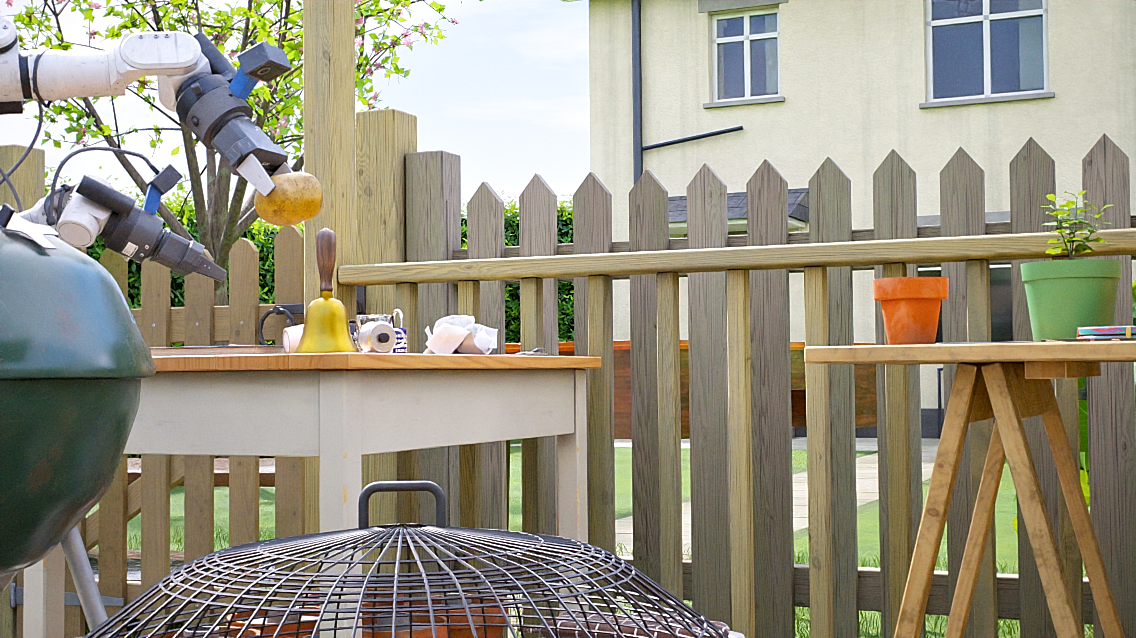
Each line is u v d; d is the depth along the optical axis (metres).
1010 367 1.708
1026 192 2.537
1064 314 1.919
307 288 2.745
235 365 1.830
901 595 2.298
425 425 1.979
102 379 1.467
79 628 3.296
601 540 2.509
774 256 2.374
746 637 2.399
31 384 1.388
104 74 2.078
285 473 3.084
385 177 3.006
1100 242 1.971
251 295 3.134
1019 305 2.535
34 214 2.495
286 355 1.799
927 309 1.725
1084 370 1.813
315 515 2.722
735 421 2.418
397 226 3.004
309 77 2.758
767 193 2.725
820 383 2.361
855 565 2.639
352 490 1.796
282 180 2.054
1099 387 2.477
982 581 2.249
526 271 2.557
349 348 1.836
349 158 2.773
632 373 2.824
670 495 2.460
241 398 1.856
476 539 1.099
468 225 2.981
